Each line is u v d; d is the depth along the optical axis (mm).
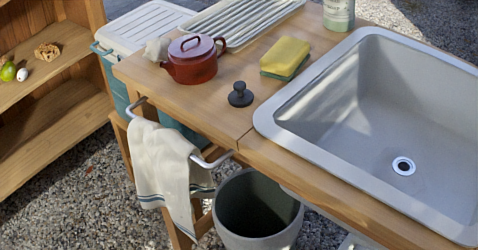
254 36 845
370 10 2561
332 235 1380
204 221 1250
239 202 1240
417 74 803
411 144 769
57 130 1646
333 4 824
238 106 695
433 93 792
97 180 1647
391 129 806
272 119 655
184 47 747
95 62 1731
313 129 773
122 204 1546
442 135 778
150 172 842
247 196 1242
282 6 946
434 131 789
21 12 1593
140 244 1396
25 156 1542
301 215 1068
